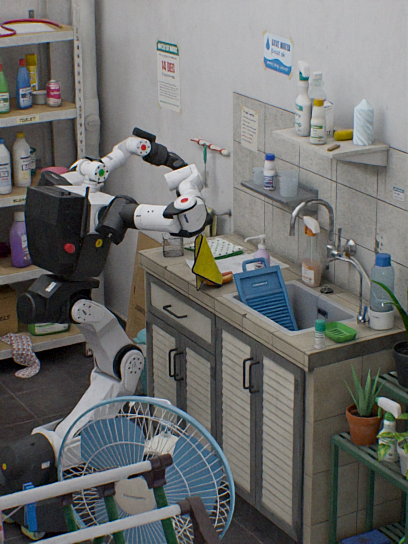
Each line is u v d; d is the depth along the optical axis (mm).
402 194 4683
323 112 4678
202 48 5749
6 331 6625
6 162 6244
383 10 4611
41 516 4988
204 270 5086
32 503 2643
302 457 4738
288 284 5178
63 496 2707
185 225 4675
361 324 4784
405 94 4586
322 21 4940
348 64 4845
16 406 6173
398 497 4947
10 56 6489
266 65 5325
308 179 5190
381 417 4513
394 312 4846
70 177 5232
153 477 2277
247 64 5451
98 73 6700
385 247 4827
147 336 5638
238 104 5552
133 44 6310
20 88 6242
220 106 5700
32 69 6412
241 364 4977
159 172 6301
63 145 6764
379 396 4757
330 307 4983
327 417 4663
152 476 2280
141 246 6560
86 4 6447
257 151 5484
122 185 6677
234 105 5582
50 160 6734
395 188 4713
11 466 4997
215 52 5658
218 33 5610
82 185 4960
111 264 6955
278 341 4697
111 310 7029
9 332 6635
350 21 4789
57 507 5002
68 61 6648
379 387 4591
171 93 6061
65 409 6140
